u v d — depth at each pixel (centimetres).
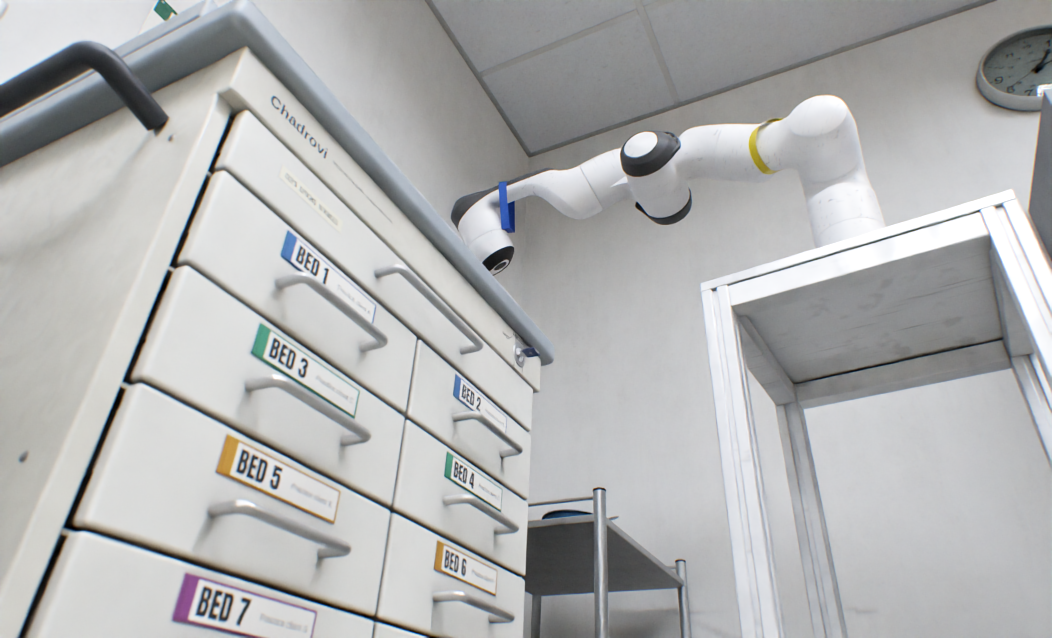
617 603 188.9
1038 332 76.6
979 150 209.5
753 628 77.8
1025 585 151.3
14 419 49.0
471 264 94.4
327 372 65.5
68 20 117.8
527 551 154.5
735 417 91.4
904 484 172.2
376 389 71.9
